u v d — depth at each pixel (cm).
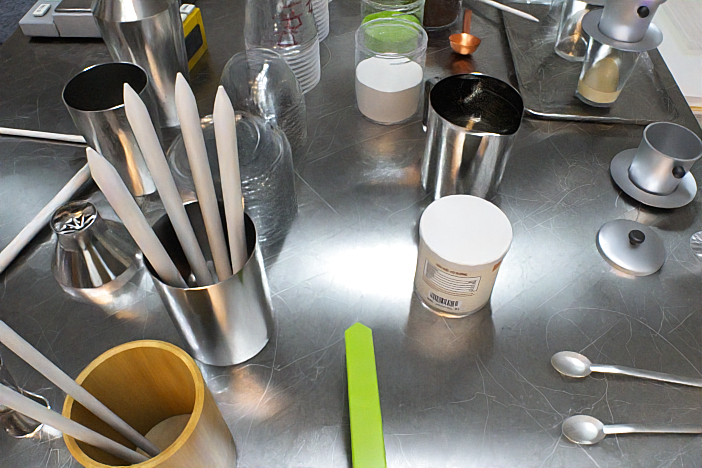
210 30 81.7
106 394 35.5
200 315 39.8
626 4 58.3
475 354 47.1
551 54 77.0
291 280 52.2
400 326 48.9
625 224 55.5
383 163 62.7
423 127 63.0
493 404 44.2
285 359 46.9
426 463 41.2
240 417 43.5
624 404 44.1
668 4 112.4
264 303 44.3
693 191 58.9
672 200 58.1
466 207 47.1
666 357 46.8
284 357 47.0
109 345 47.6
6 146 64.9
